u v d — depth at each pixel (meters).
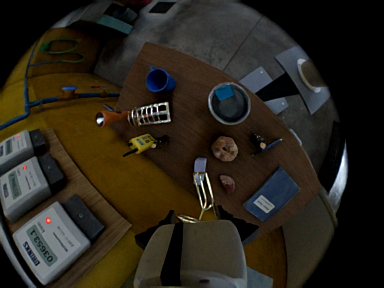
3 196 0.098
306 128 0.624
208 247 0.088
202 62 0.319
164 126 0.486
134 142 0.440
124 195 0.393
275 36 0.318
